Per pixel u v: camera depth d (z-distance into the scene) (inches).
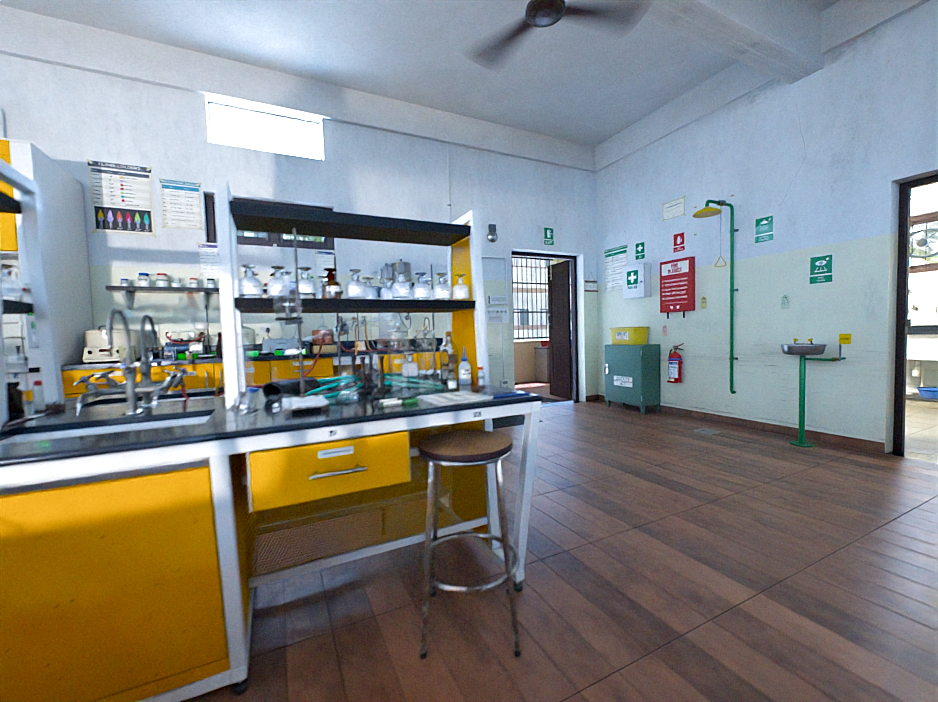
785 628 53.84
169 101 139.46
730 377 162.20
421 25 131.67
